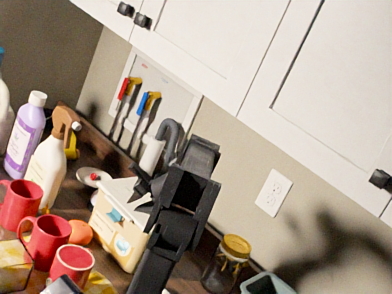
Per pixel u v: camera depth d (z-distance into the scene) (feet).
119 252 4.637
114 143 6.403
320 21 3.657
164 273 3.086
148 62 5.951
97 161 6.026
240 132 5.368
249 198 5.367
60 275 3.608
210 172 3.253
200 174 3.134
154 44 4.487
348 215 4.781
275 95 3.880
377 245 4.650
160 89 5.909
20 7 5.481
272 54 3.858
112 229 4.687
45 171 4.802
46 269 4.279
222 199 5.558
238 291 5.010
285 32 3.785
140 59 6.044
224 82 4.113
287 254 5.167
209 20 4.182
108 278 4.512
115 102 6.285
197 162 3.314
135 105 6.142
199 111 5.642
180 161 3.705
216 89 4.161
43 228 4.402
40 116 4.994
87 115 6.636
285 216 5.148
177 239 3.003
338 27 3.587
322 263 4.962
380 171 3.393
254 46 3.938
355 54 3.535
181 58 4.335
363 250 4.726
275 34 3.855
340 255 4.854
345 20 3.556
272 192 5.189
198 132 5.670
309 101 3.749
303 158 3.779
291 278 5.162
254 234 5.365
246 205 5.394
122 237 4.615
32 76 6.038
